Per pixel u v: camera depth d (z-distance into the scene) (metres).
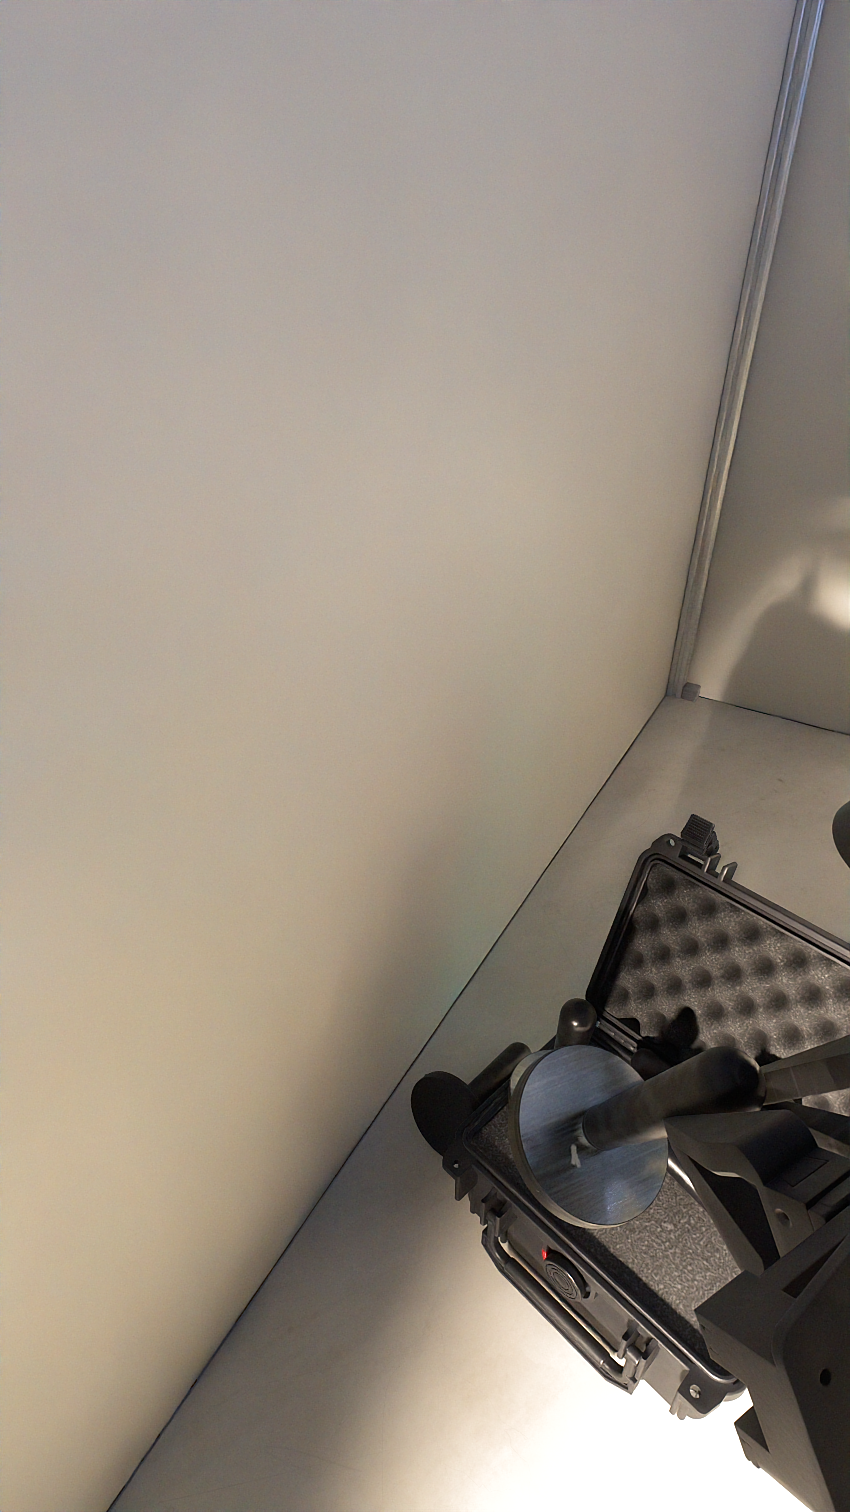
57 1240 0.365
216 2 0.259
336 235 0.333
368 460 0.395
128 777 0.320
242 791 0.385
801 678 1.073
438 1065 0.694
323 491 0.373
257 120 0.284
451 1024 0.727
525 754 0.717
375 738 0.480
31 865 0.292
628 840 0.918
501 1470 0.484
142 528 0.292
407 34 0.335
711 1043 0.582
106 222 0.248
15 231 0.226
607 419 0.653
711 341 0.842
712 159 0.687
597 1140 0.324
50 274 0.238
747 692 1.119
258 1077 0.476
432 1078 0.617
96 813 0.312
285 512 0.355
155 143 0.254
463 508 0.491
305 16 0.289
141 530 0.291
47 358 0.244
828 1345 0.160
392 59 0.332
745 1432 0.176
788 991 0.544
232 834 0.388
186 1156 0.435
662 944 0.607
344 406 0.368
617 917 0.617
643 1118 0.294
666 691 1.156
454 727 0.571
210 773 0.362
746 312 0.894
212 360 0.297
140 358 0.271
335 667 0.422
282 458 0.343
